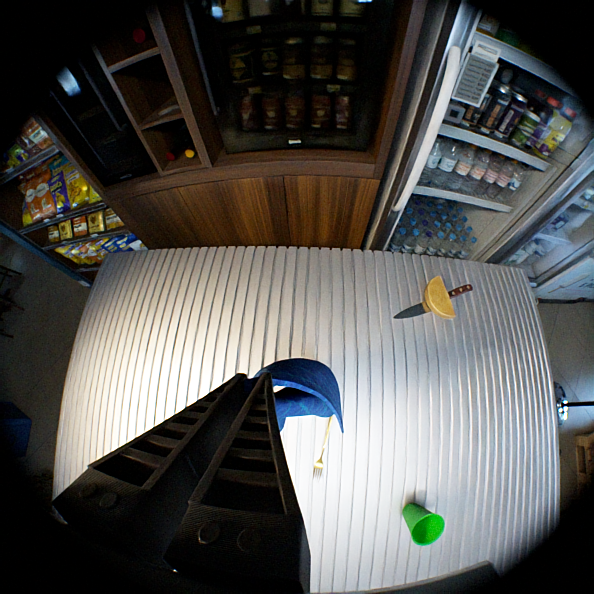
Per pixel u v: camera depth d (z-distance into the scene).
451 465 0.428
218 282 0.658
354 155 0.605
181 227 0.847
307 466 0.449
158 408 0.493
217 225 0.853
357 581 0.308
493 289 0.634
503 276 0.661
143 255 0.696
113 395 0.496
